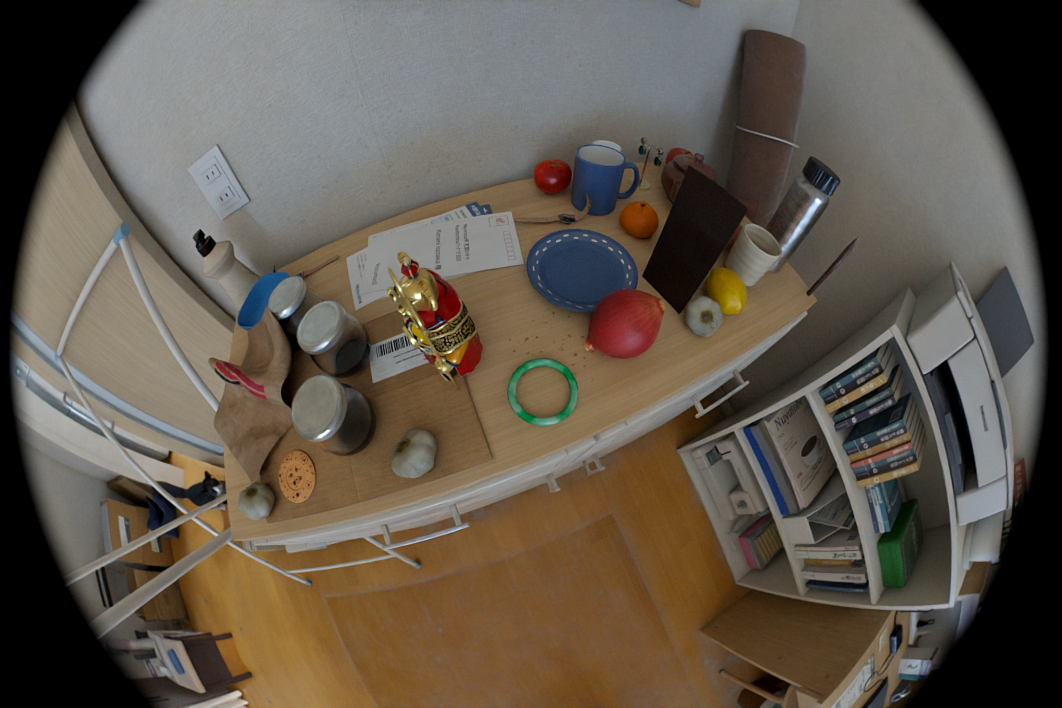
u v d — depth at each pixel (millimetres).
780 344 771
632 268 365
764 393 891
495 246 405
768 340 369
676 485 1006
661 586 819
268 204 328
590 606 802
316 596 748
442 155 419
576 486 1024
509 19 252
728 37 296
